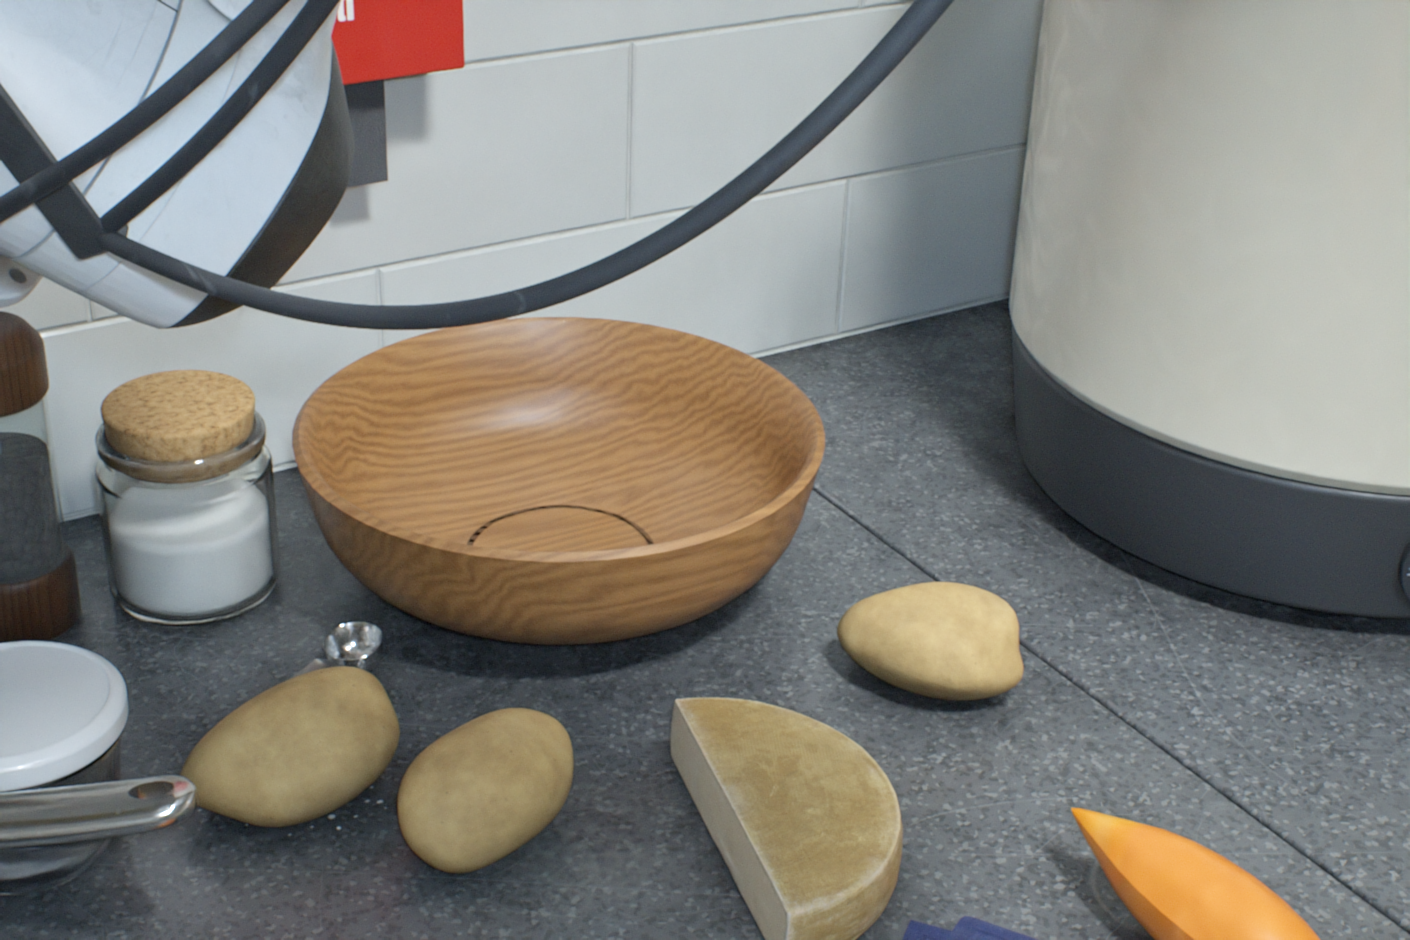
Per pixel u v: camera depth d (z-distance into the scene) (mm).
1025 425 1053
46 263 546
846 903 739
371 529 860
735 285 1180
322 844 795
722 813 789
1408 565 922
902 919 768
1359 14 814
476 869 776
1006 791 841
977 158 1241
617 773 843
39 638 908
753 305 1194
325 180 563
